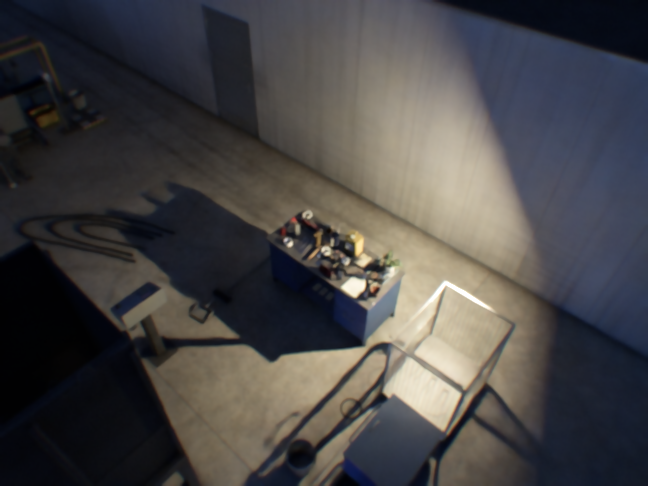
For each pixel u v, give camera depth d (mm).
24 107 9370
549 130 5134
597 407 5372
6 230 7317
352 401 5424
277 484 4818
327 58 6740
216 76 8823
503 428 5210
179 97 10042
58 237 7214
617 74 4419
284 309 6302
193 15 8312
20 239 7185
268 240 5998
